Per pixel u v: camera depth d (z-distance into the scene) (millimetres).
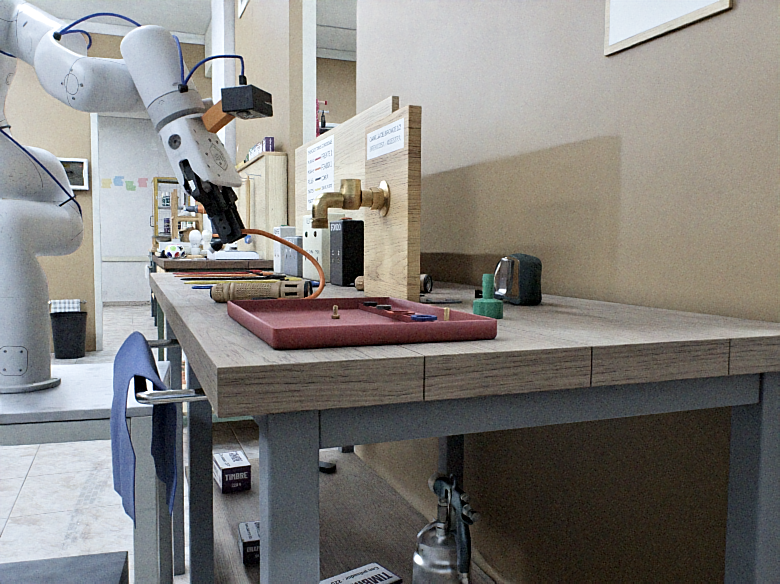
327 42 6118
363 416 532
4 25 1026
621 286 984
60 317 5365
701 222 845
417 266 926
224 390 457
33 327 1121
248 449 3074
